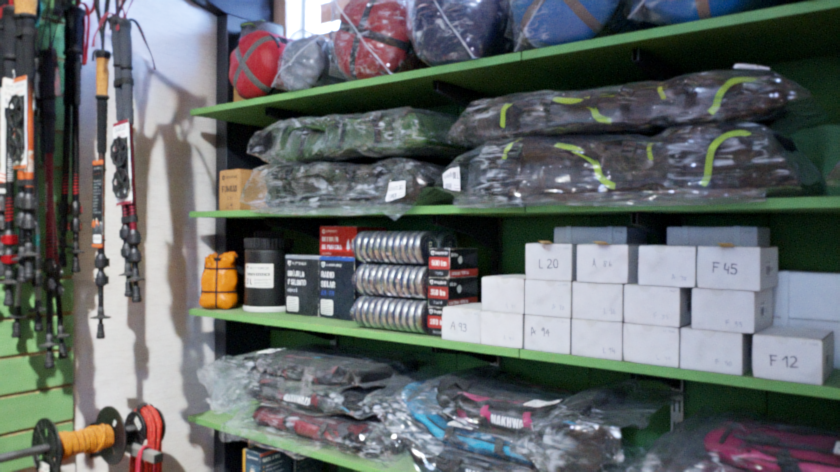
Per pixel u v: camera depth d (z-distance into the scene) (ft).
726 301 3.928
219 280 6.949
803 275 4.198
